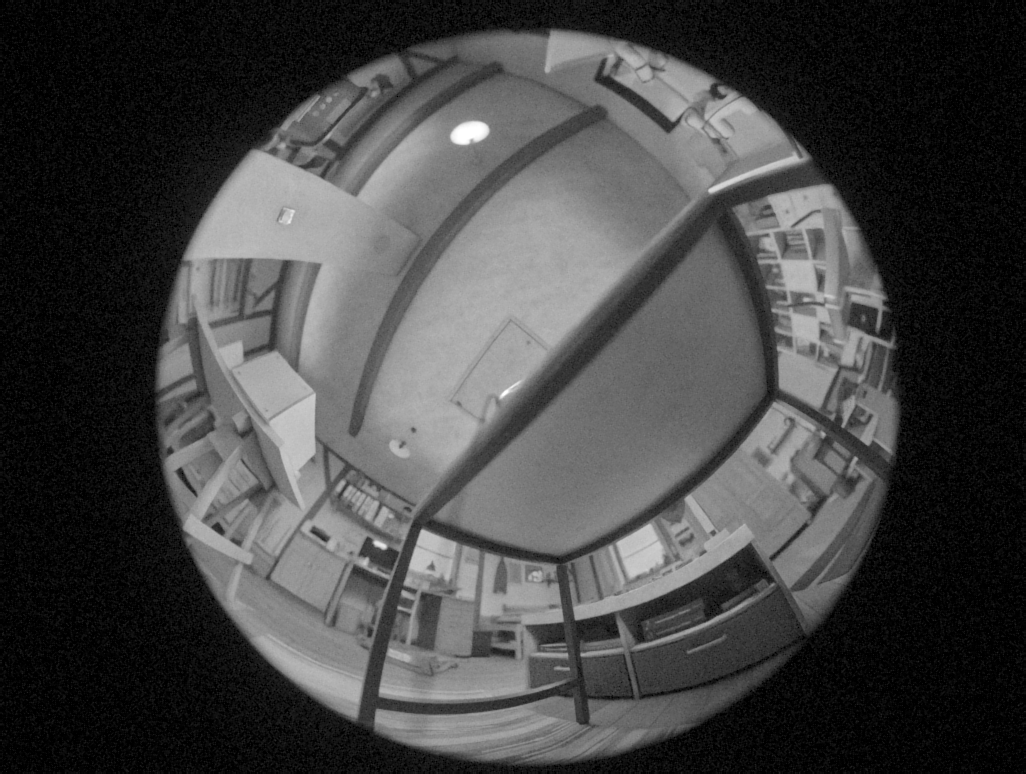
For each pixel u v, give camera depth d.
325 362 1.852
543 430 0.359
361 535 1.576
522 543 0.588
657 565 2.207
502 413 0.339
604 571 2.769
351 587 0.973
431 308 1.744
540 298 1.773
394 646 0.509
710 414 0.374
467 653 0.805
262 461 0.350
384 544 1.632
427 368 2.027
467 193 1.218
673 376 0.322
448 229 1.296
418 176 1.025
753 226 0.636
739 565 0.454
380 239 0.960
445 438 2.461
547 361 0.301
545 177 1.169
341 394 2.086
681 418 0.370
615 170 1.075
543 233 1.474
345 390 2.065
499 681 0.365
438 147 0.857
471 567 2.275
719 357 0.305
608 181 1.159
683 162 0.704
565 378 0.277
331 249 0.633
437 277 1.608
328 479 1.723
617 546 3.232
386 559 1.495
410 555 0.365
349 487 1.736
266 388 0.352
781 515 0.842
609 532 0.598
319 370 1.889
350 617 0.537
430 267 1.520
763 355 0.302
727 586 0.423
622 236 1.466
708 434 0.406
